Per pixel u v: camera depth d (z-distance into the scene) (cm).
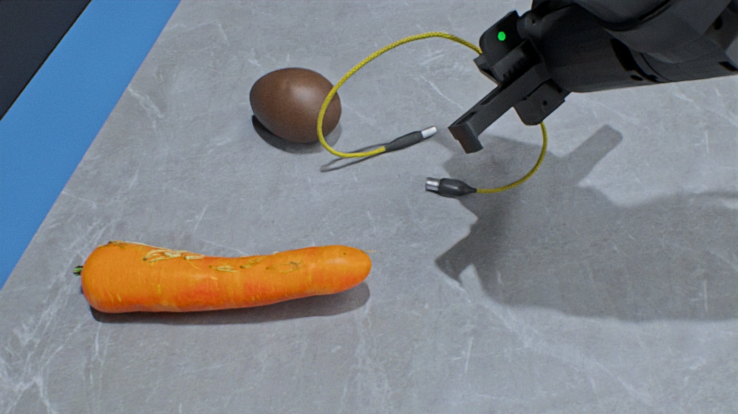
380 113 57.9
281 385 43.0
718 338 43.4
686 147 53.6
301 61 62.7
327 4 67.9
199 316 46.4
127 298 43.8
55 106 61.0
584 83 35.1
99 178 54.8
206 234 50.7
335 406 41.9
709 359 42.6
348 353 44.1
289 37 65.0
